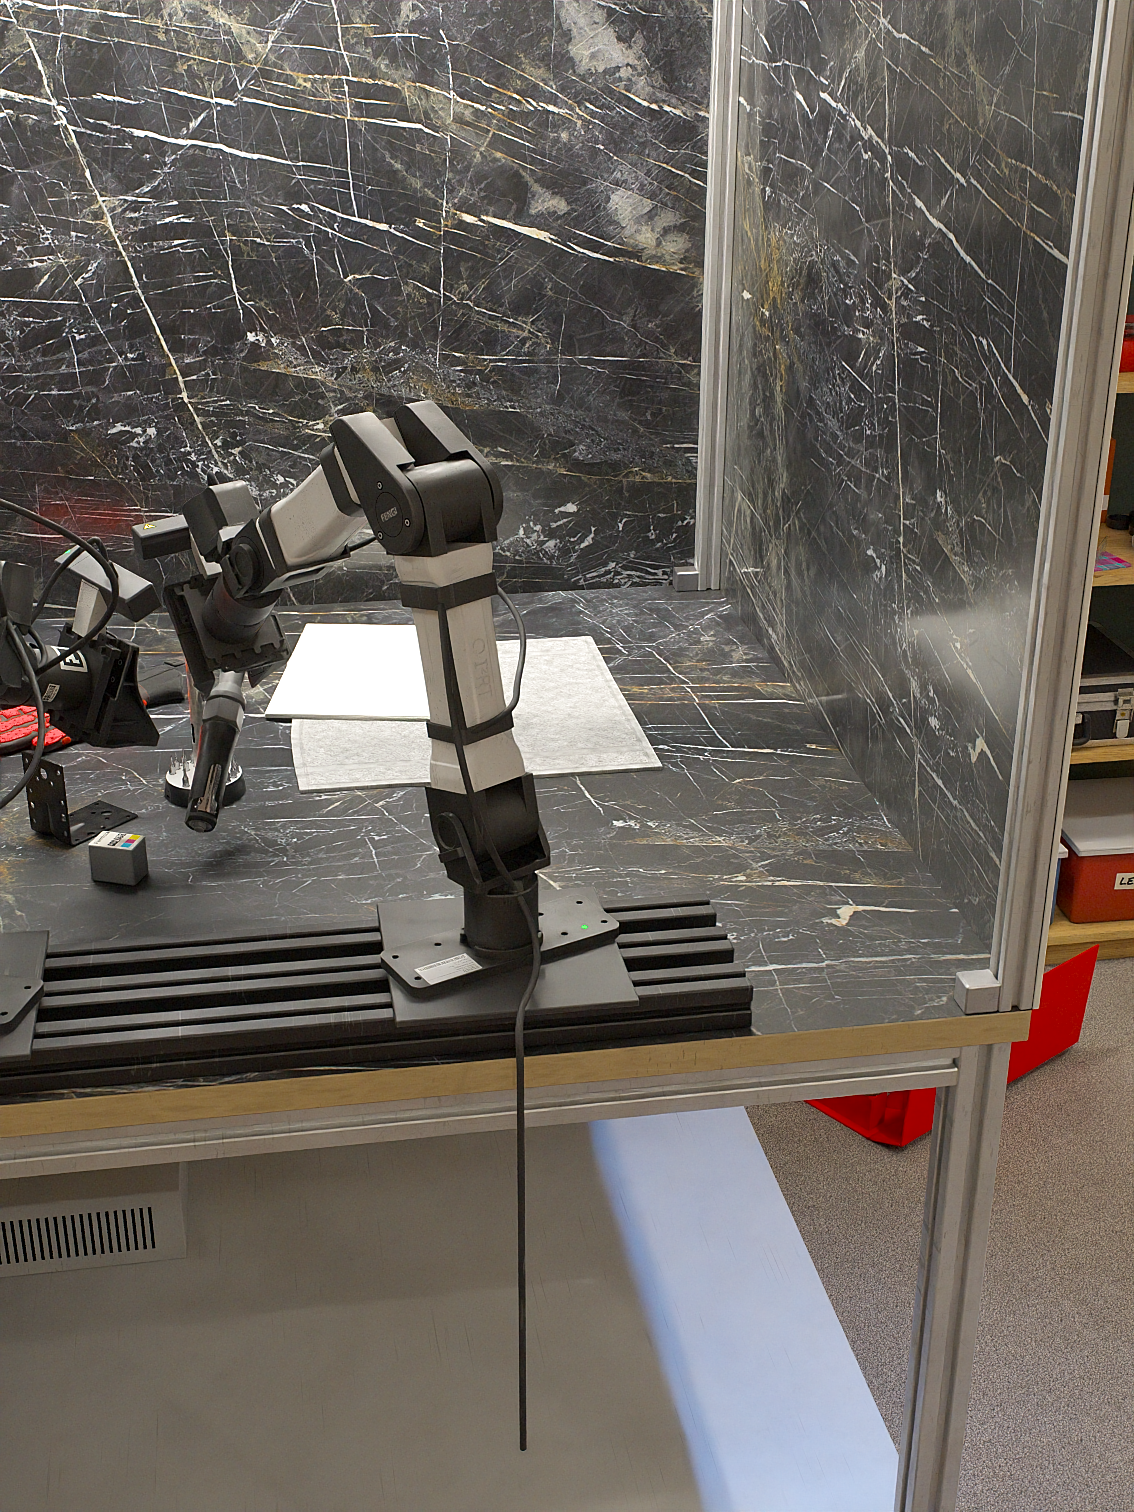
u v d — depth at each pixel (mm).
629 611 2491
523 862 1568
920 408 1761
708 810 1944
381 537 1479
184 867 1825
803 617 2184
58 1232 2248
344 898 1769
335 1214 2373
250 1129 1535
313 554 1621
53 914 1739
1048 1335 2517
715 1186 2428
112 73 2203
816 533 2112
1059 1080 3064
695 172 2364
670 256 2402
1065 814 3449
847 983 1633
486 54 2265
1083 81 1383
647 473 2515
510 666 2298
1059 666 1467
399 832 1895
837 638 2061
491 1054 1530
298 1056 1505
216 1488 1962
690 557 2575
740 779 2013
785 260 2159
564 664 2305
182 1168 2331
